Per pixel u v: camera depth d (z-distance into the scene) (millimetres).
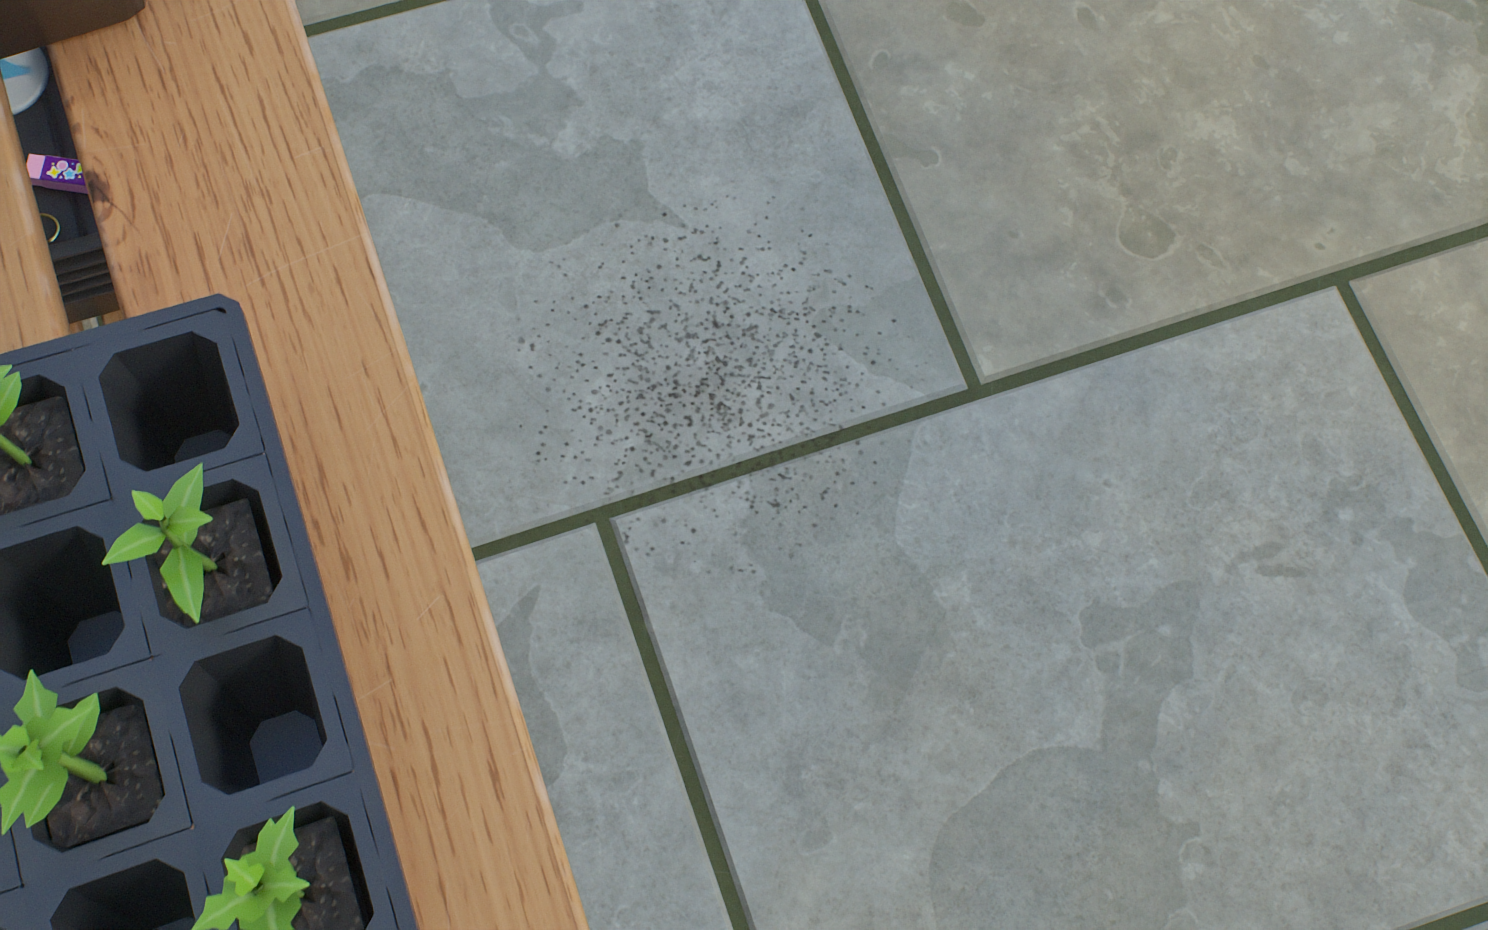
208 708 438
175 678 421
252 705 457
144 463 460
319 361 504
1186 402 1384
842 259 1414
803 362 1382
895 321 1398
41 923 402
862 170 1442
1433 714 1308
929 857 1257
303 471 493
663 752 1274
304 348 505
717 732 1281
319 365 504
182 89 532
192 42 537
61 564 446
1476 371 1403
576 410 1361
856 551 1332
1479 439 1383
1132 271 1421
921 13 1495
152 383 465
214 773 426
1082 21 1499
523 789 465
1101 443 1370
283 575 431
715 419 1363
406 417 499
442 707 472
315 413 499
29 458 447
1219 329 1407
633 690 1288
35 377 447
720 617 1310
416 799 463
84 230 1064
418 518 489
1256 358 1400
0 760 375
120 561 395
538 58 1465
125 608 427
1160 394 1386
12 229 514
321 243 517
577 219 1417
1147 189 1447
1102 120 1467
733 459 1354
